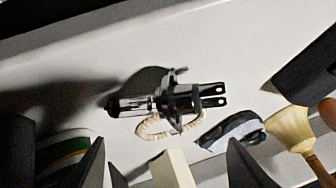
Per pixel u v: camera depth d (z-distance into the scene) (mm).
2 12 614
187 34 145
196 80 190
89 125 194
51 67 131
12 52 124
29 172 138
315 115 410
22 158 138
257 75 216
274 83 226
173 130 250
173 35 142
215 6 133
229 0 133
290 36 182
